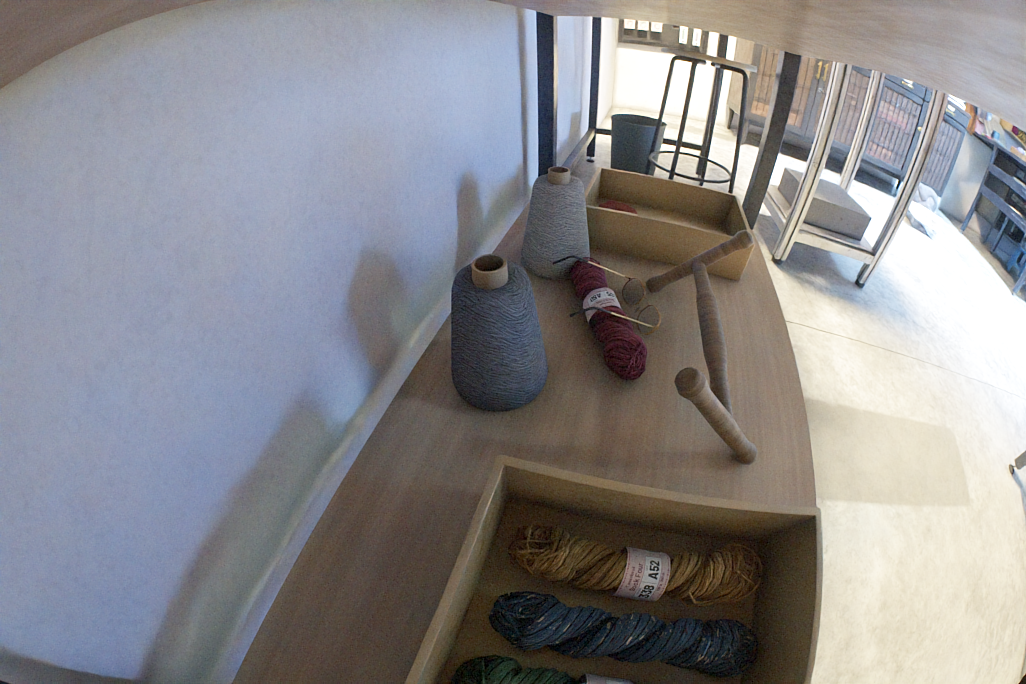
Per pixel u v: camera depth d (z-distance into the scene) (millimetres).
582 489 272
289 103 235
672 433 399
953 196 1572
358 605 269
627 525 319
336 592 277
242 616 250
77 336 117
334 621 254
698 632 199
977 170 1210
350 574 293
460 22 417
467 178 598
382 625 256
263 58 190
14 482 58
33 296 83
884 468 460
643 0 275
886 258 1028
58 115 66
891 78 1082
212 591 218
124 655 92
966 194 1445
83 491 113
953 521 302
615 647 199
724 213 729
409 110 393
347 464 442
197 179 183
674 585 237
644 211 785
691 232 580
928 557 283
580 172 1490
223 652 208
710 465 363
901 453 469
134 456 161
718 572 230
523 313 358
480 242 725
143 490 166
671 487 351
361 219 376
